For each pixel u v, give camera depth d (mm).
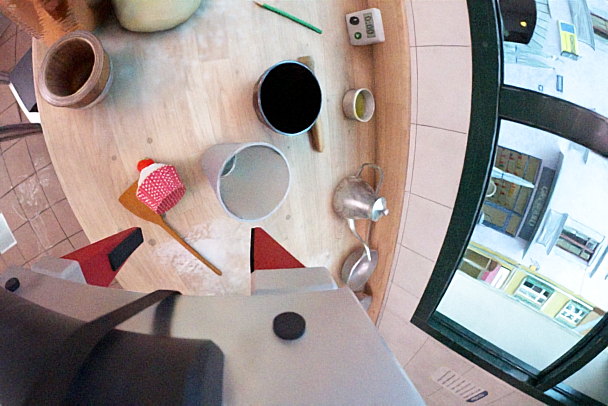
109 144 214
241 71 296
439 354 668
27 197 489
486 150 357
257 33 282
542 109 216
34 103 313
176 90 249
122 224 259
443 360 655
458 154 419
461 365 573
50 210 611
